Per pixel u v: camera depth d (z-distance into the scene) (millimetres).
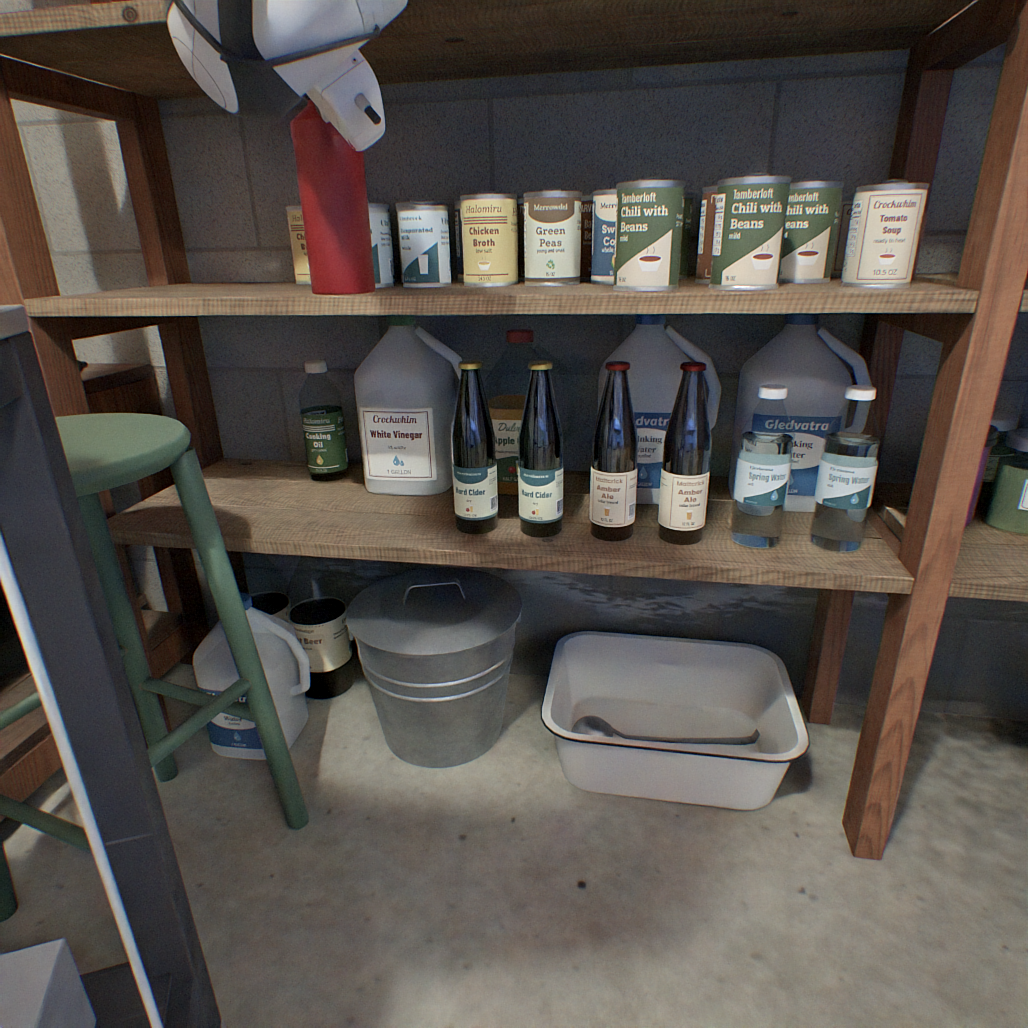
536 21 745
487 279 906
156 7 715
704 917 878
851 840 965
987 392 705
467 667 1042
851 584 810
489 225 881
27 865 975
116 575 952
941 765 1118
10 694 1138
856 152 948
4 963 510
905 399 1055
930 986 791
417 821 1034
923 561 782
